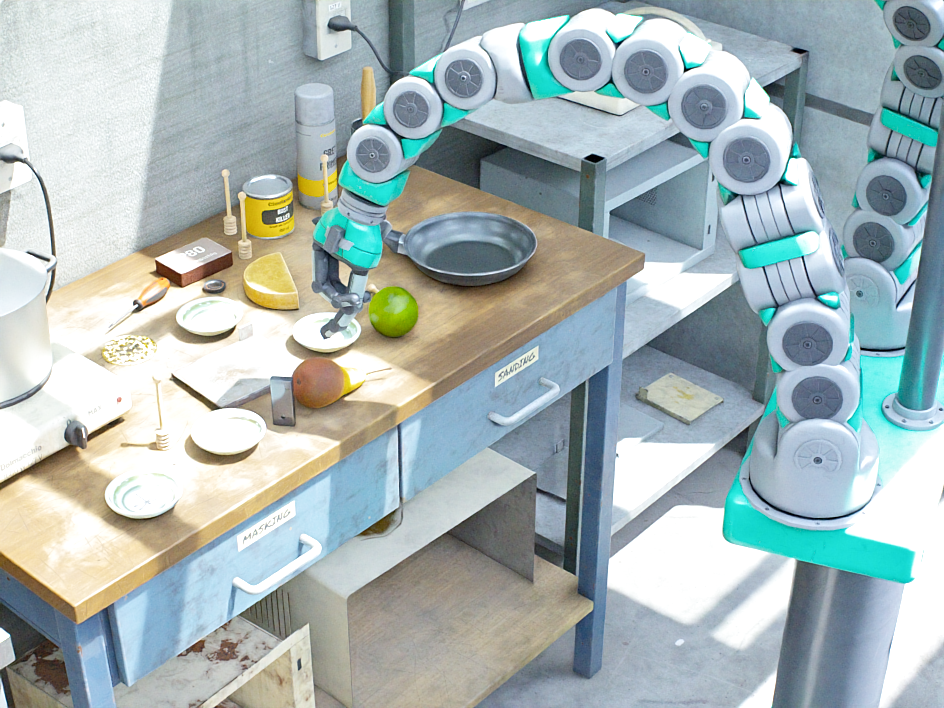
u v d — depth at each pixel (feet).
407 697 8.748
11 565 6.172
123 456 6.757
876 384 7.350
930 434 7.004
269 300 7.769
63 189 7.792
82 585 6.034
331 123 8.498
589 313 8.137
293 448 6.818
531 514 9.346
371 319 7.489
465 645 9.113
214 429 6.878
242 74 8.466
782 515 6.505
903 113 7.049
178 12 7.963
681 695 9.641
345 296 6.585
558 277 8.083
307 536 6.914
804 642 7.717
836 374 6.189
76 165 7.803
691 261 10.350
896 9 6.619
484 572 9.669
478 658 9.021
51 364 6.902
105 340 7.555
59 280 7.977
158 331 7.627
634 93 5.927
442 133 9.963
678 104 5.893
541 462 10.801
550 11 10.382
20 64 7.317
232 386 7.151
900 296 7.503
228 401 7.048
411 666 8.961
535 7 10.243
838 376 6.192
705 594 10.447
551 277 8.083
